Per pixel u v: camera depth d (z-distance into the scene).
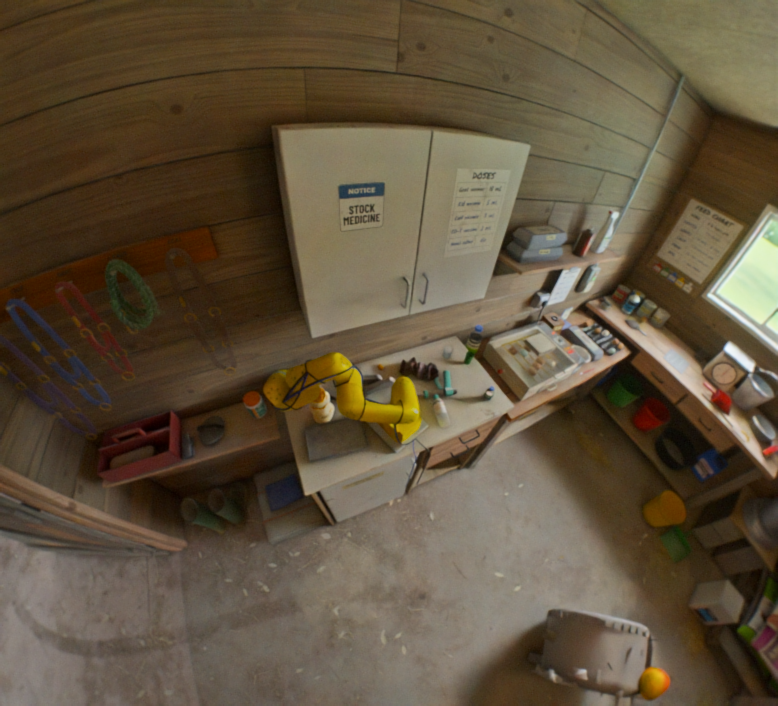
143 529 1.077
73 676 0.731
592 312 1.992
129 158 0.471
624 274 2.012
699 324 1.594
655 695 0.581
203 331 0.799
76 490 0.771
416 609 1.288
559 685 0.968
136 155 0.475
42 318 0.575
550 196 1.094
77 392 0.780
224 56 0.422
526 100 0.749
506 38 0.575
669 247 1.655
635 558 1.413
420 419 1.062
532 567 1.438
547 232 1.073
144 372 0.875
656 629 1.084
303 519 1.519
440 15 0.496
